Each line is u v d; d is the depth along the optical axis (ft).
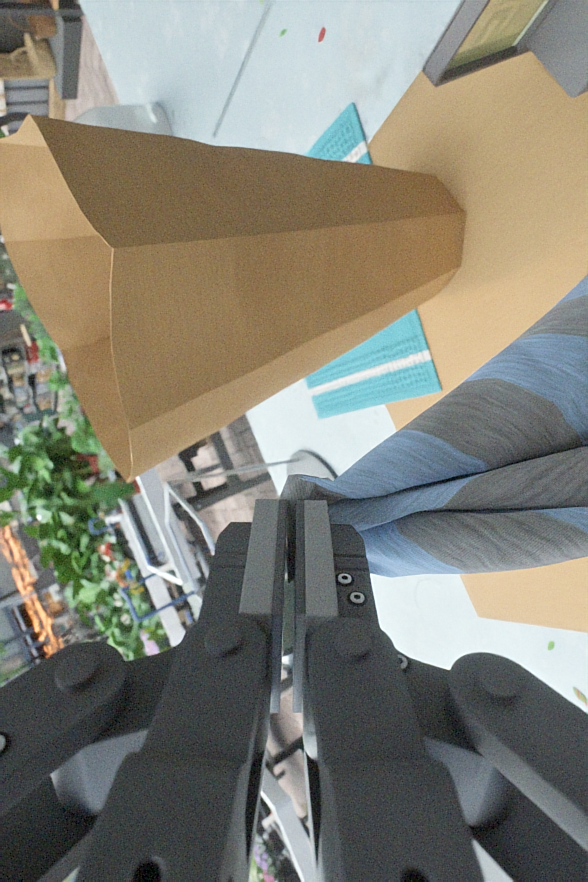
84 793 0.223
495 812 0.224
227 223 0.845
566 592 1.451
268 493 11.059
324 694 0.215
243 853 0.196
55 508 22.587
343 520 0.383
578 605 1.431
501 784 0.215
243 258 0.850
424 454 0.395
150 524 10.682
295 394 2.364
